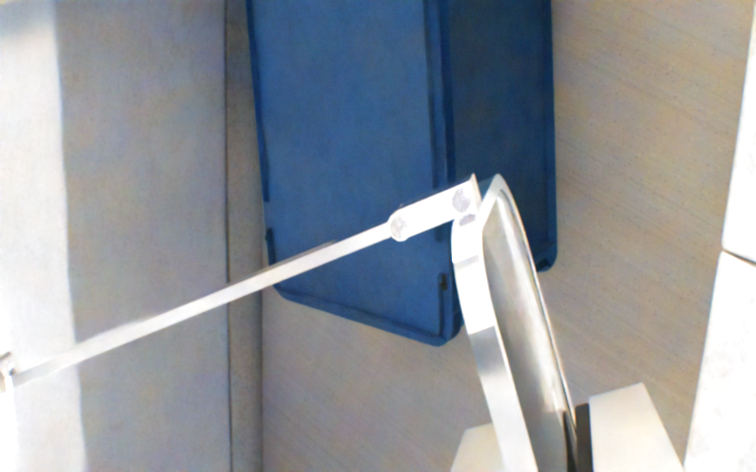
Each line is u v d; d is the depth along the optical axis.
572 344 1.748
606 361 1.707
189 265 2.110
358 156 1.546
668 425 1.650
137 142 1.922
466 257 0.095
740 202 0.384
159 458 2.175
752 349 0.394
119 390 2.037
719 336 0.403
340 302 1.648
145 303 2.038
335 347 2.167
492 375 0.095
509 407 0.095
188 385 2.193
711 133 1.483
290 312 2.241
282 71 1.616
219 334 2.233
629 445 0.110
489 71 1.524
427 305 1.520
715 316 0.402
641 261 1.617
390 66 1.461
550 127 1.661
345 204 1.588
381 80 1.479
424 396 2.020
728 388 0.405
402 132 1.475
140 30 1.862
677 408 1.631
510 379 0.095
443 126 1.423
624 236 1.628
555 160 1.686
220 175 2.118
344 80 1.529
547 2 1.609
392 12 1.435
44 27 1.696
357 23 1.485
